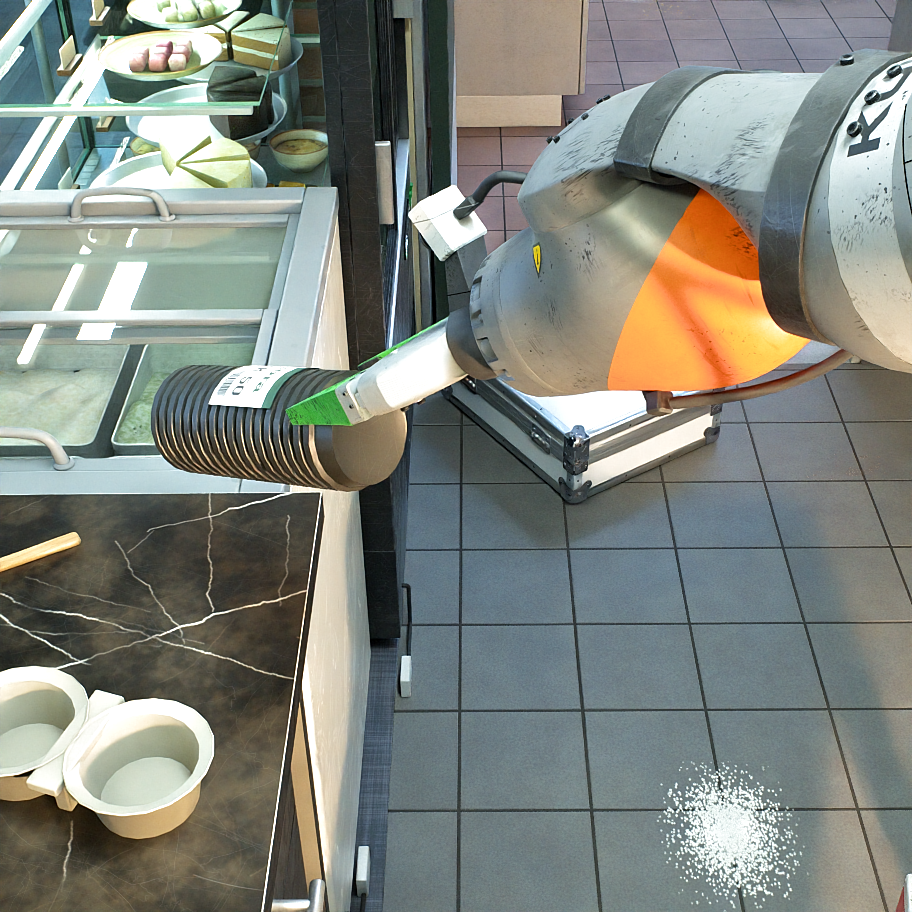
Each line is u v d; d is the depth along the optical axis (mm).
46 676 983
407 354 820
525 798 2084
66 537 1167
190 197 1754
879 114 529
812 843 2010
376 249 1855
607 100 688
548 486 2708
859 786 2094
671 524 2610
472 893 1948
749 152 583
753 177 578
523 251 749
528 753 2156
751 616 2400
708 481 2716
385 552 2192
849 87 552
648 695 2252
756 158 579
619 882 1960
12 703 986
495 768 2132
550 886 1956
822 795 2081
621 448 2647
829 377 3010
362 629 2101
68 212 1754
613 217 670
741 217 591
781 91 594
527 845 2014
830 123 547
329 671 1630
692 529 2595
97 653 1061
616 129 649
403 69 2611
